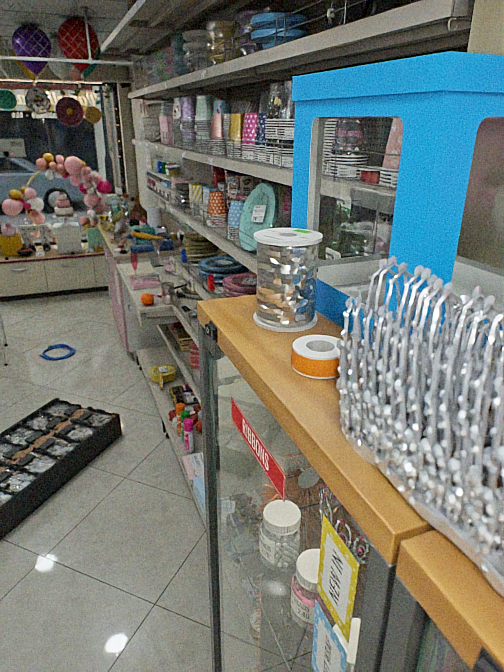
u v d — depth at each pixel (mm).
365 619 325
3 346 4366
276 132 1351
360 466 333
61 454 2741
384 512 294
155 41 2711
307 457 377
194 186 2242
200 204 2100
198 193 2259
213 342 601
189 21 2145
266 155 1406
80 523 2456
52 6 3107
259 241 523
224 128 1746
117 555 2276
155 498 2622
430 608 257
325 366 441
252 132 1518
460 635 237
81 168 5485
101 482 2735
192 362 2793
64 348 4337
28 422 3030
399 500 304
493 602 239
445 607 245
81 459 2817
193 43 1965
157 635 1924
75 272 5558
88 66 3573
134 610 2021
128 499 2614
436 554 266
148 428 3218
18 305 5333
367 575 315
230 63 1467
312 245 521
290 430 401
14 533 2393
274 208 1518
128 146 5758
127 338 4039
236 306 620
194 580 2156
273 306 541
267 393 439
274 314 544
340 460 339
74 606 2036
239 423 556
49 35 4182
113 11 3246
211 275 2067
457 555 265
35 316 5038
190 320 2610
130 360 4129
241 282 2020
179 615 2002
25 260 5307
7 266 5276
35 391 3649
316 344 476
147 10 2045
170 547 2321
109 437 3032
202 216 2051
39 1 2978
